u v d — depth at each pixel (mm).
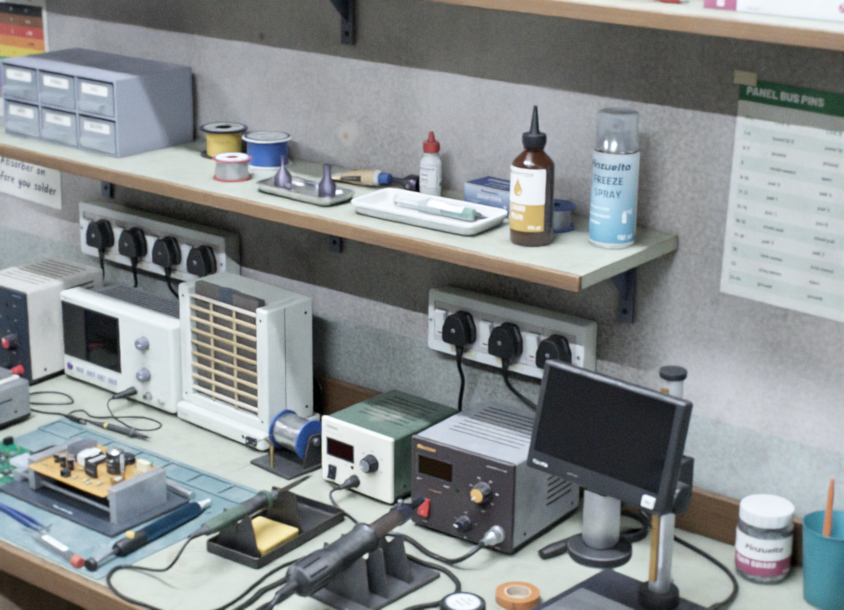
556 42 2134
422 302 2383
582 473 1797
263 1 2433
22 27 2787
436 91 2274
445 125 2279
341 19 2338
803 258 1988
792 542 2071
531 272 1953
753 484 2110
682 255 2093
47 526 2140
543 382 1833
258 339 2355
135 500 2170
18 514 2179
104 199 2765
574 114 2143
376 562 1966
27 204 2897
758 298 2039
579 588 1982
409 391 2441
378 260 2416
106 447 2405
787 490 2081
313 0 2373
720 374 2101
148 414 2533
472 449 2094
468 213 2115
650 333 2152
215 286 2416
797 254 1991
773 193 1992
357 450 2240
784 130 1963
